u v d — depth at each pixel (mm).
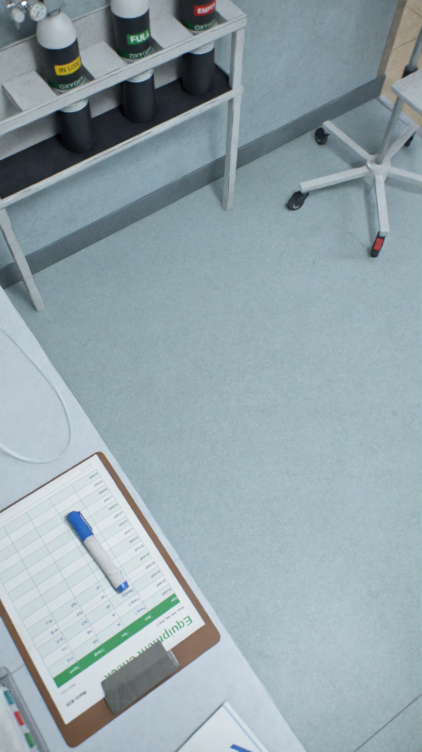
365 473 1870
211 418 1951
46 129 1749
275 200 2349
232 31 1690
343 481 1859
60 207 2033
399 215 2314
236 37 1715
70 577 870
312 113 2422
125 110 1782
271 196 2358
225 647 833
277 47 2048
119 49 1606
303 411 1961
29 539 894
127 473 1872
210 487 1852
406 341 2073
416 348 2061
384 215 2168
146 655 821
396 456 1894
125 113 1794
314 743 1557
